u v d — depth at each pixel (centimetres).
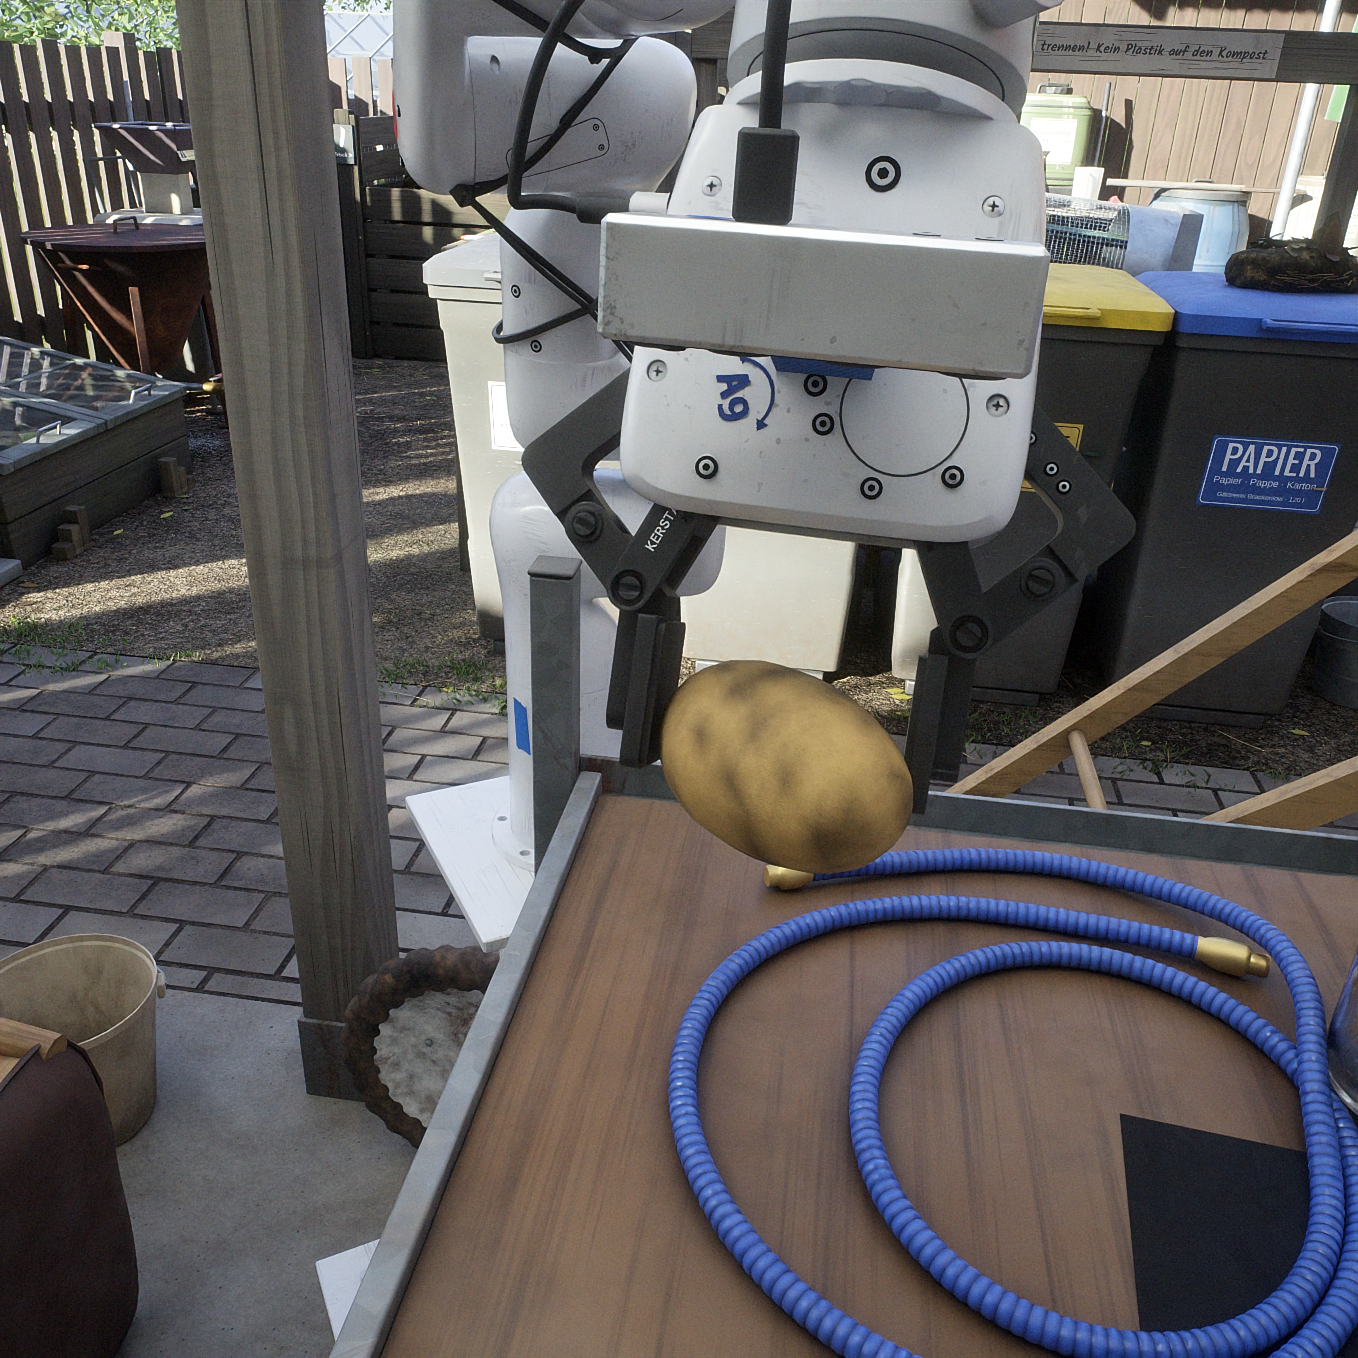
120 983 162.9
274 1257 142.2
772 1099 52.1
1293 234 553.7
